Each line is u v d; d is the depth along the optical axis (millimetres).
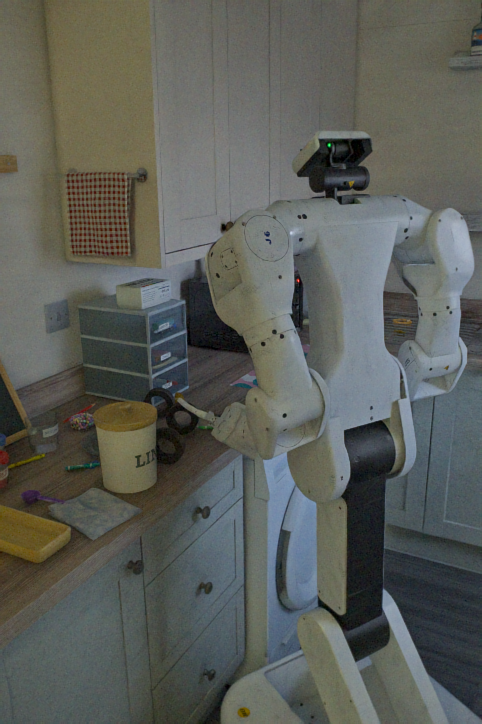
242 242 1015
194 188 1818
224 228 1975
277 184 2269
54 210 1814
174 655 1541
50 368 1884
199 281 2396
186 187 1783
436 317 1321
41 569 1140
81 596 1198
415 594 2452
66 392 1929
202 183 1851
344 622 1335
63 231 1856
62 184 1810
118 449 1365
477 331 2662
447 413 2403
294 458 1283
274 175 2239
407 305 2957
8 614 1026
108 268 2052
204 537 1595
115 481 1395
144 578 1380
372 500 1286
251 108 2042
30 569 1140
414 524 2594
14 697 1079
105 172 1668
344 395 1202
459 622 2298
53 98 1744
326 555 1338
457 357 1383
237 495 1728
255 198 2147
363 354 1213
